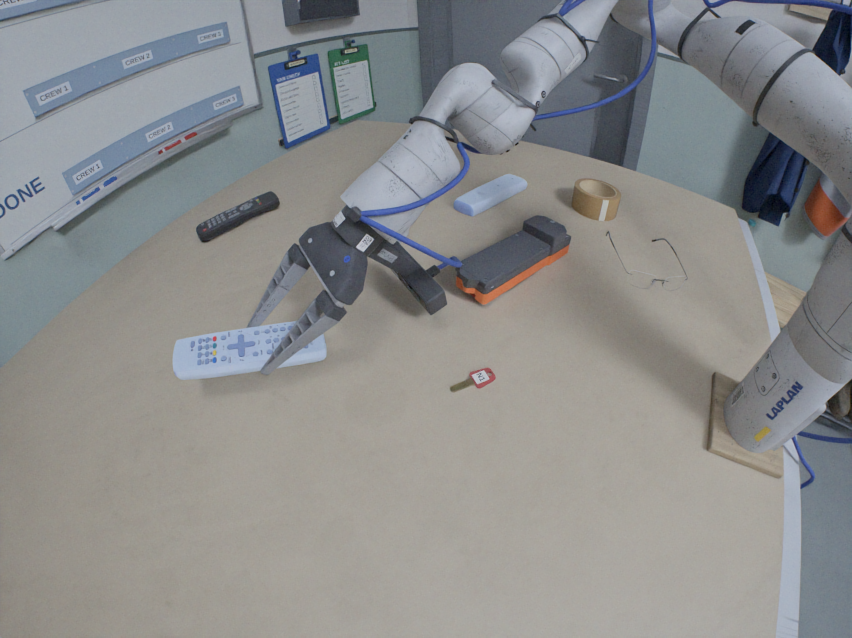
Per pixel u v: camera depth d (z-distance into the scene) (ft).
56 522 0.859
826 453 2.985
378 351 1.496
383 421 1.269
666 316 1.543
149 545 0.879
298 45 3.252
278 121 3.586
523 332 1.528
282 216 2.373
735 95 0.757
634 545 0.869
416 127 1.067
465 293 1.714
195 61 2.379
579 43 0.965
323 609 0.804
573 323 1.547
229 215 2.305
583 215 2.193
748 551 0.746
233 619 0.749
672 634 0.637
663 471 1.028
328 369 1.440
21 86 1.263
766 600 0.615
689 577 0.748
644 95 3.431
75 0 1.254
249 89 3.033
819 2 0.471
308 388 1.378
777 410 0.819
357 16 3.663
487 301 1.606
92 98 1.763
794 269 3.353
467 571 0.887
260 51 2.919
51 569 0.724
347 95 4.199
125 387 1.378
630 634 0.671
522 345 1.479
